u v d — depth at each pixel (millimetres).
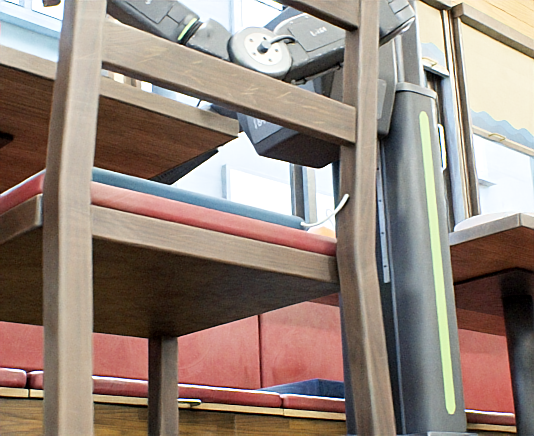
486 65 4134
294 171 3280
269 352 2821
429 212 1699
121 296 1120
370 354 1049
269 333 2840
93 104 886
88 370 812
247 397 2171
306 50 1444
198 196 1043
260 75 1034
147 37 942
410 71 1794
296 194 3258
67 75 877
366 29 1153
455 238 2013
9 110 1312
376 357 1054
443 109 3898
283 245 1069
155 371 1332
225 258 1002
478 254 2089
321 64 1485
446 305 1661
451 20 4059
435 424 1576
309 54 1443
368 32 1155
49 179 868
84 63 886
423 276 1652
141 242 936
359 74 1135
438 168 1746
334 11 1124
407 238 1675
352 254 1090
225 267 1016
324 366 2960
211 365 2664
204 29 1378
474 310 2588
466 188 3826
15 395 1799
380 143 1764
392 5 1573
